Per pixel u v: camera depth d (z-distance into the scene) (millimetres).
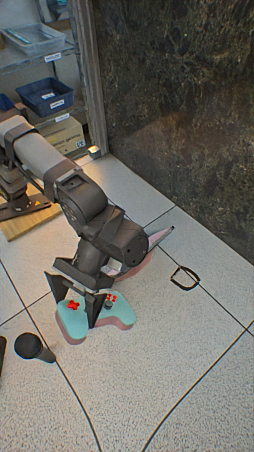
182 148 681
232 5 405
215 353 562
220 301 640
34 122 1910
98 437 478
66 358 567
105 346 582
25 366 556
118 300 549
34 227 807
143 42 585
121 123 860
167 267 707
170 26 504
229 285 667
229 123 522
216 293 654
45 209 841
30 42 1319
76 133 1885
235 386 519
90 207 386
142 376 539
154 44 562
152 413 495
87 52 726
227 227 704
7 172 599
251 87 441
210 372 538
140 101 718
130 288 671
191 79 538
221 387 519
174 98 608
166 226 798
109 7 612
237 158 554
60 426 490
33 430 491
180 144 679
